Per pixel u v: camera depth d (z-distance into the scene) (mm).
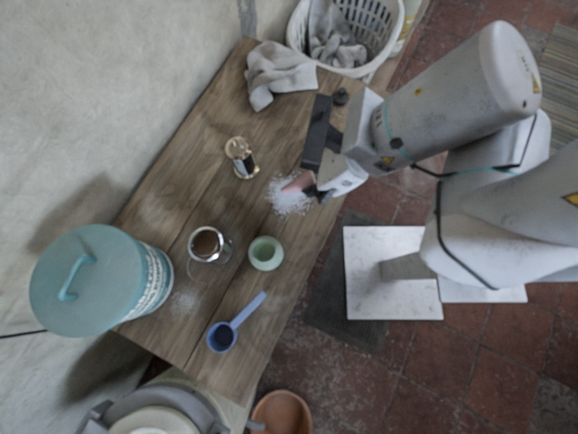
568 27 1662
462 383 1142
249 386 481
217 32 628
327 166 460
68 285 362
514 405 1119
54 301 382
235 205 573
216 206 573
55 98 379
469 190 252
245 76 642
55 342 591
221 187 585
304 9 839
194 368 490
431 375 1151
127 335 505
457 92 239
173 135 647
